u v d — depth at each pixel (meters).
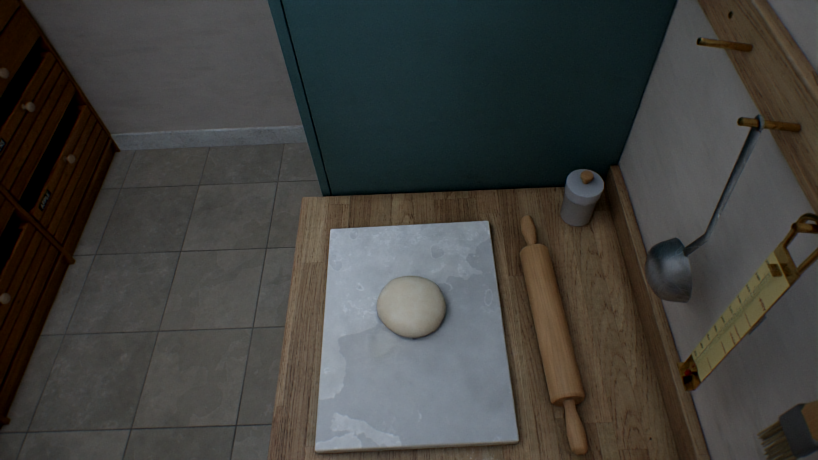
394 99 0.944
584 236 1.053
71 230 2.158
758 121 0.519
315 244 1.068
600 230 1.059
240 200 2.322
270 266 2.123
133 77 2.220
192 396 1.836
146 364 1.909
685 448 0.794
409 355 0.908
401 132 1.005
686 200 0.805
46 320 2.026
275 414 0.879
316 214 1.111
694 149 0.775
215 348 1.933
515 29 0.839
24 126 1.929
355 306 0.966
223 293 2.062
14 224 1.931
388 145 1.031
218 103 2.334
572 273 1.007
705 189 0.748
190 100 2.319
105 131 2.416
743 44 0.596
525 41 0.856
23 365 1.907
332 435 0.839
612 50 0.872
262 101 2.330
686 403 0.803
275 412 0.881
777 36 0.556
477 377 0.882
